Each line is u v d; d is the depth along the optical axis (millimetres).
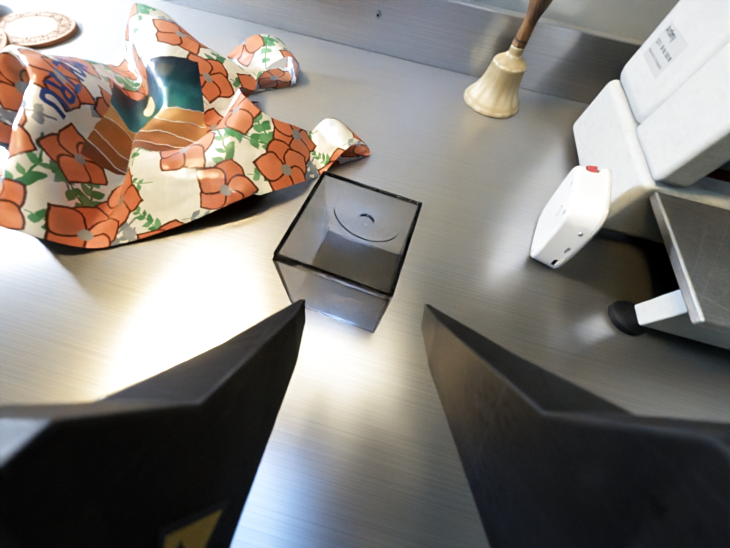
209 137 244
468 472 68
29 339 196
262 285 232
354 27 415
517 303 247
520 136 368
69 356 193
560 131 382
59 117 225
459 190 308
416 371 211
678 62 234
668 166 218
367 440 186
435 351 86
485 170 328
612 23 362
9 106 246
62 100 227
